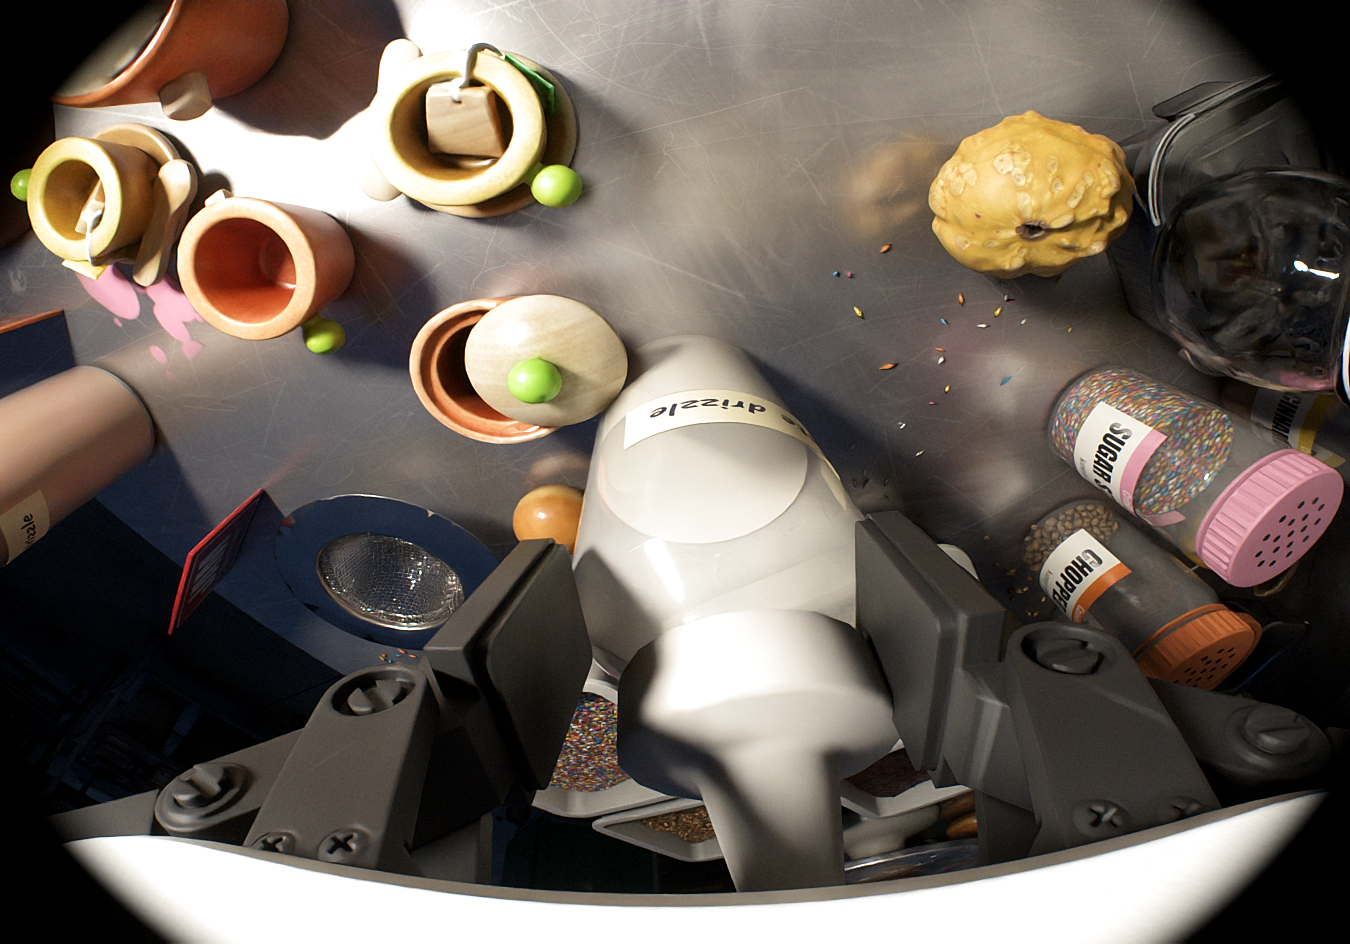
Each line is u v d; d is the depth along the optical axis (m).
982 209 0.135
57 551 1.353
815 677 0.069
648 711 0.072
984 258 0.151
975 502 0.267
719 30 0.147
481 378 0.159
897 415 0.235
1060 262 0.143
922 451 0.245
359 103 0.151
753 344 0.213
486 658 0.058
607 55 0.150
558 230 0.184
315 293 0.153
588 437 0.233
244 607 0.286
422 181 0.139
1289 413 0.190
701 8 0.142
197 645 1.626
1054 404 0.235
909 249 0.193
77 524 1.292
